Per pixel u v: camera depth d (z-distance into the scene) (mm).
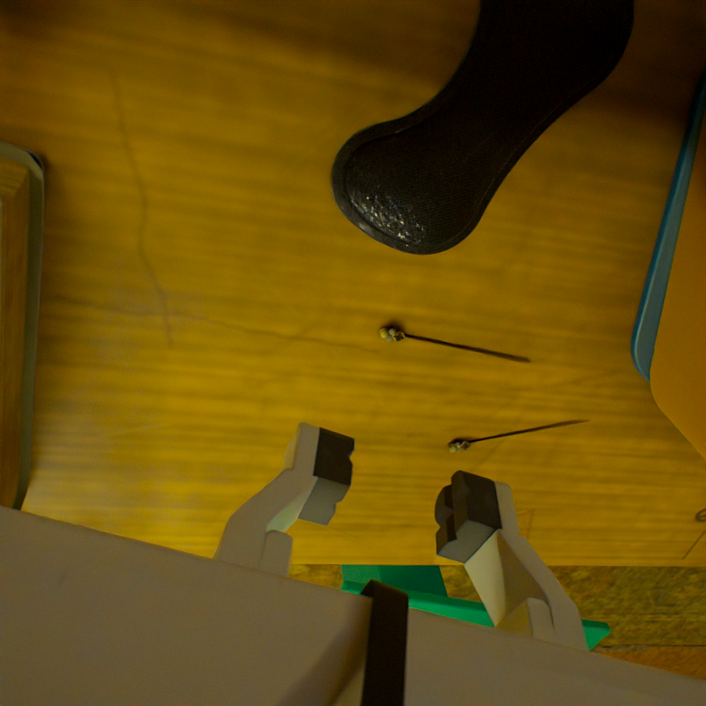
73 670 79
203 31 142
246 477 229
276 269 181
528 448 245
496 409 229
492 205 180
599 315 210
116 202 162
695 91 168
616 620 1841
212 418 210
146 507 230
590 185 181
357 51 150
